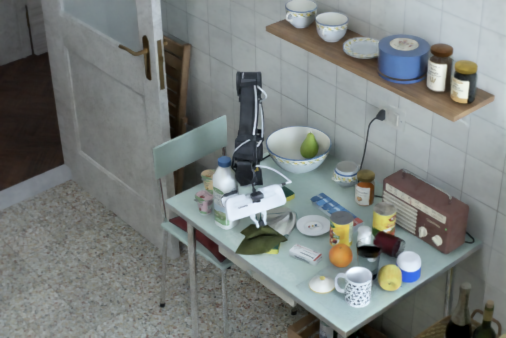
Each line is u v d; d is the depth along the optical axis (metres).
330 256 2.972
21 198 4.672
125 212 4.438
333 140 3.526
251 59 3.736
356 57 2.999
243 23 3.687
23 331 3.861
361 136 3.391
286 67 3.580
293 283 2.937
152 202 4.202
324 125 3.534
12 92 5.607
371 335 3.662
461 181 3.079
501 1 2.670
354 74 3.294
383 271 2.872
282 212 3.228
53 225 4.480
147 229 4.321
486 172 2.975
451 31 2.866
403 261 2.906
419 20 2.953
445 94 2.827
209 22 3.866
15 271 4.191
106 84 4.105
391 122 3.228
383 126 3.279
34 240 4.382
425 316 3.491
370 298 2.854
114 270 4.193
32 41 5.977
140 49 3.751
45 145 5.091
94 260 4.254
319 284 2.897
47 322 3.907
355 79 3.300
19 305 3.998
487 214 3.041
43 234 4.421
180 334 3.843
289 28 3.231
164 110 3.830
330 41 3.135
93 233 4.424
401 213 3.114
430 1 2.886
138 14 3.661
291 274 2.974
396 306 3.607
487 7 2.719
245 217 3.232
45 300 4.025
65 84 4.428
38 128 5.245
